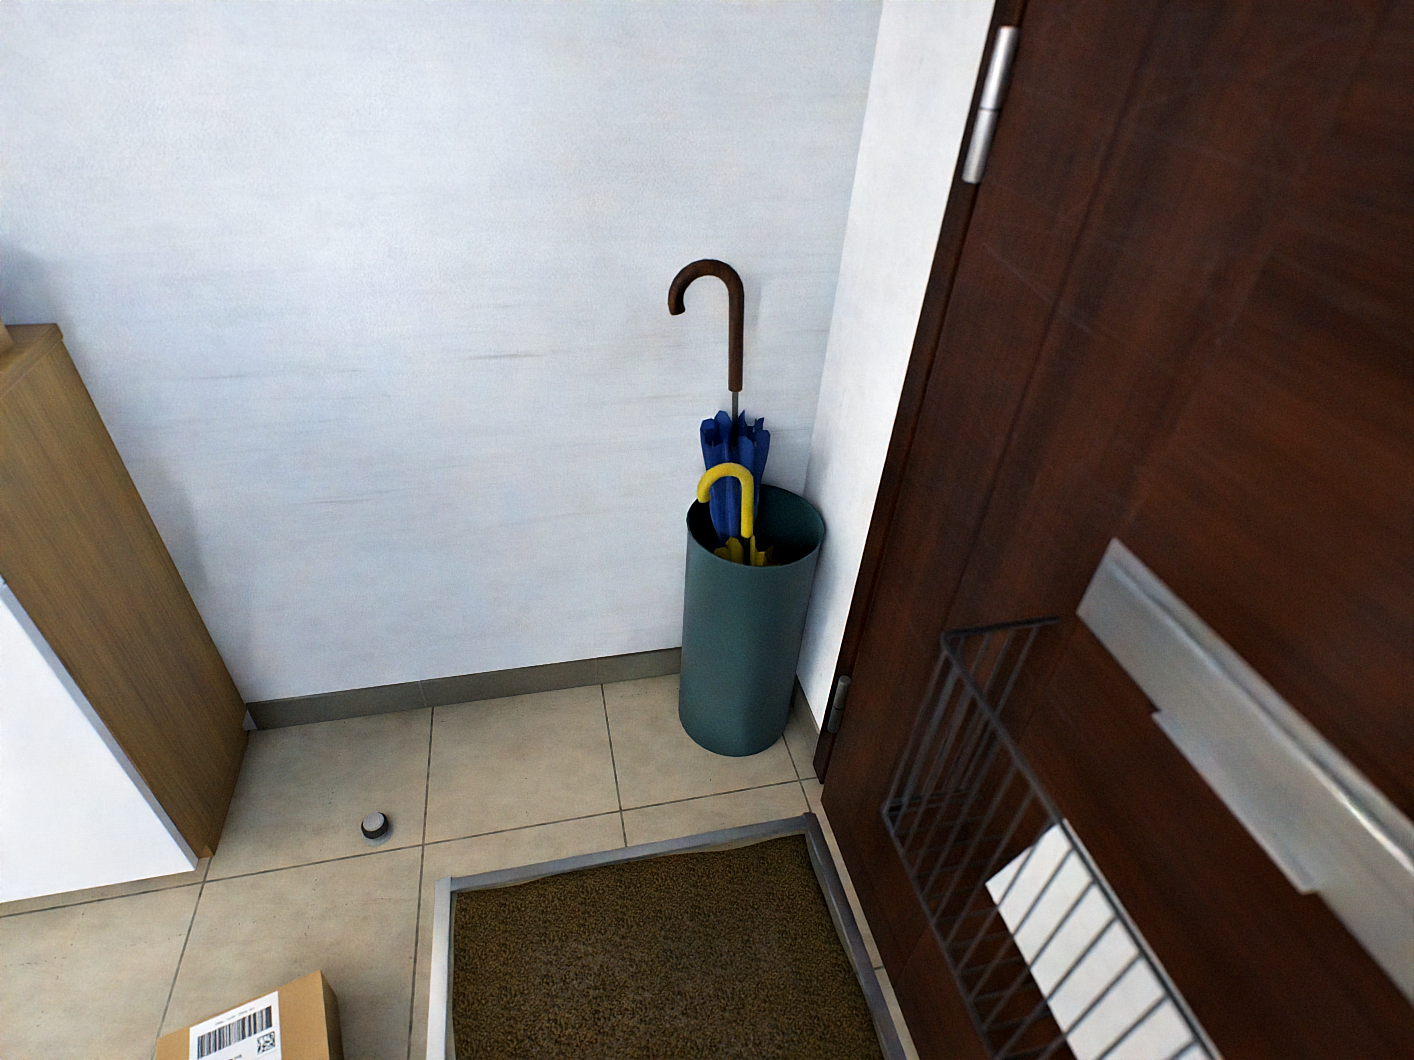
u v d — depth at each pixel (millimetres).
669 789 1353
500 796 1326
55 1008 1038
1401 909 399
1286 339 436
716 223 1021
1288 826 457
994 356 710
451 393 1089
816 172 1009
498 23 835
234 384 1014
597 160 942
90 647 929
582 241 998
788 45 909
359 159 886
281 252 928
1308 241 419
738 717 1336
